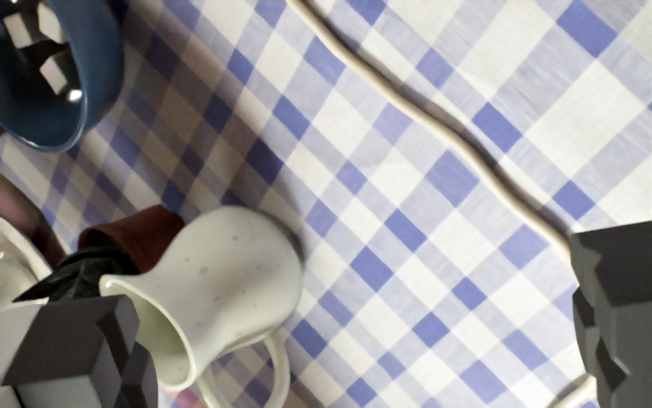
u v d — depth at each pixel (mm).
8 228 581
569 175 329
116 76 420
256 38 391
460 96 341
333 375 472
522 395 395
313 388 488
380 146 377
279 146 415
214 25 403
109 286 401
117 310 100
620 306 84
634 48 292
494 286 376
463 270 382
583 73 307
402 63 350
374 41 354
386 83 356
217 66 415
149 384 107
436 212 376
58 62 435
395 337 428
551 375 380
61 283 474
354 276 425
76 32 390
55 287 473
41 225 586
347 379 466
